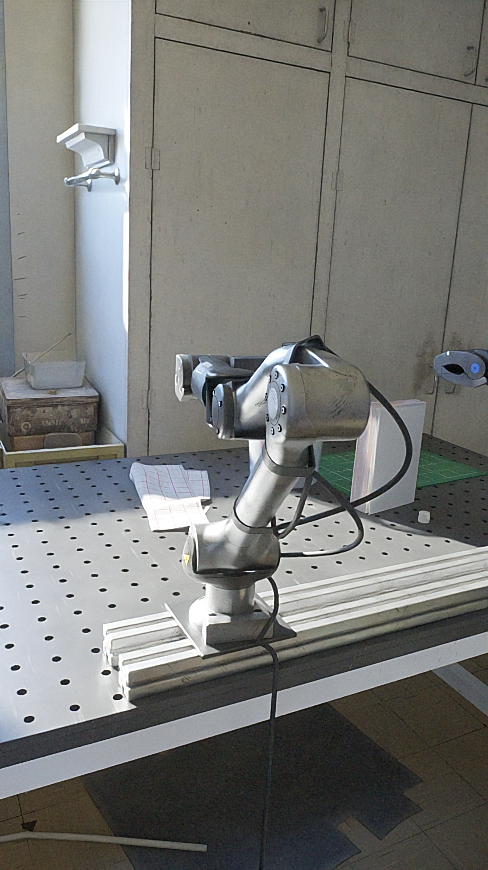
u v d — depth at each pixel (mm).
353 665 915
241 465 1674
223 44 1667
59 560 1117
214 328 1853
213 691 813
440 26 1935
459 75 2008
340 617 909
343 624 903
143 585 1049
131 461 1658
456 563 1094
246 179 1785
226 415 741
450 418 2351
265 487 661
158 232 1713
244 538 771
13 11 1970
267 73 1737
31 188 2117
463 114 2050
